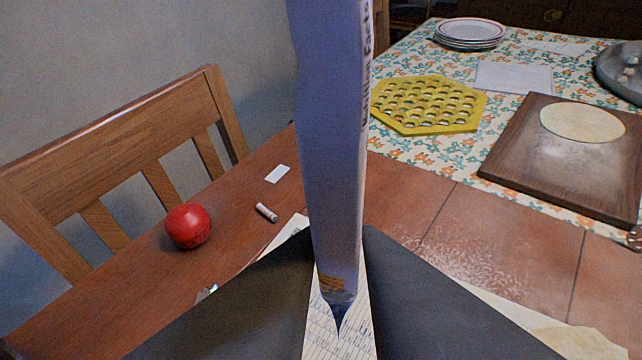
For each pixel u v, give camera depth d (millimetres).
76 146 452
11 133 892
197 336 63
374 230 122
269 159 629
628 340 355
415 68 870
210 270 456
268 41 1518
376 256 99
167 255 480
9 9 802
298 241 113
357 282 123
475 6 1832
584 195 486
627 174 511
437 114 688
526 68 824
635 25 1501
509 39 967
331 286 121
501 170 537
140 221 1320
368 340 372
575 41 916
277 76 1653
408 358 57
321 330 384
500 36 913
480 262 436
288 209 530
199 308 73
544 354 55
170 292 435
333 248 99
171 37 1148
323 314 398
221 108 628
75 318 417
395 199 530
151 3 1055
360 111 60
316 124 64
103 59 1004
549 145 575
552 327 365
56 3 868
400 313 69
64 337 400
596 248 440
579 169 526
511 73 810
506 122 664
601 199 478
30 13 835
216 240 494
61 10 882
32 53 867
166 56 1159
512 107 702
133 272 462
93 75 999
